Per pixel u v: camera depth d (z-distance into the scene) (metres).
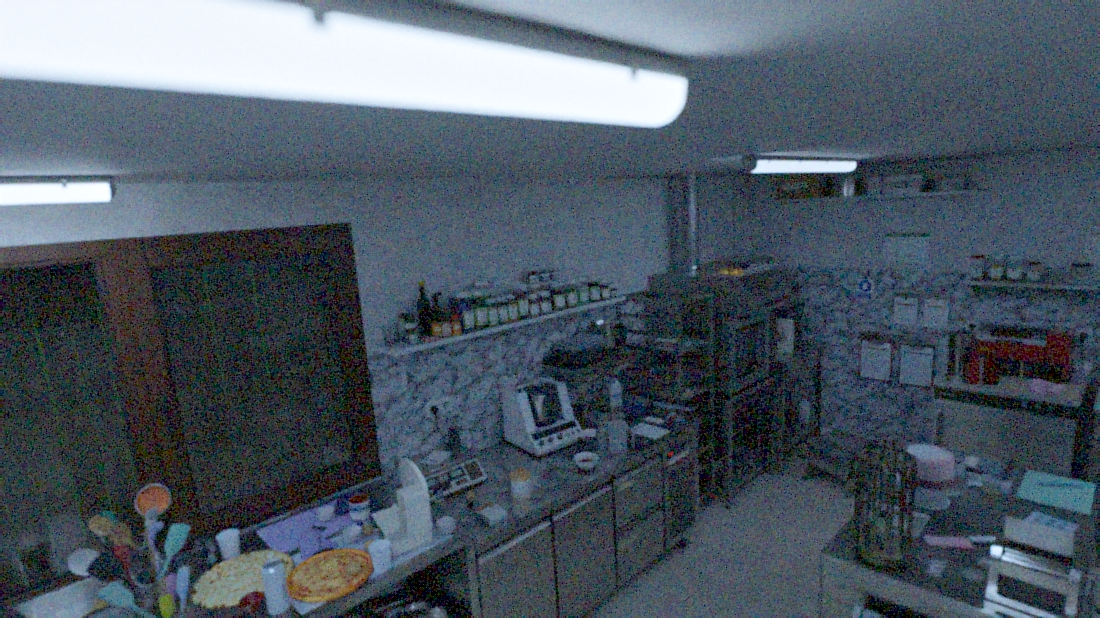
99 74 0.339
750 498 4.254
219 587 2.075
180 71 0.354
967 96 1.157
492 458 3.180
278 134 1.105
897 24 0.601
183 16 0.336
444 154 1.696
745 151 2.330
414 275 2.907
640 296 4.226
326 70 0.404
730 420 3.997
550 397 3.225
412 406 2.970
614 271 3.996
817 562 3.481
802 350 4.695
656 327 4.284
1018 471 2.565
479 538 2.416
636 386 4.133
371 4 0.413
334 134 1.150
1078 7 0.579
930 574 1.928
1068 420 3.373
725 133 1.586
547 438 3.210
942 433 3.837
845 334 4.840
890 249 4.494
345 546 2.299
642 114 0.665
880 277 4.578
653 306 4.181
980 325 3.933
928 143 2.523
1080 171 3.671
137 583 1.949
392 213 2.790
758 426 4.433
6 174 1.517
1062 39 0.714
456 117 1.031
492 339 3.296
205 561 2.235
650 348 3.830
